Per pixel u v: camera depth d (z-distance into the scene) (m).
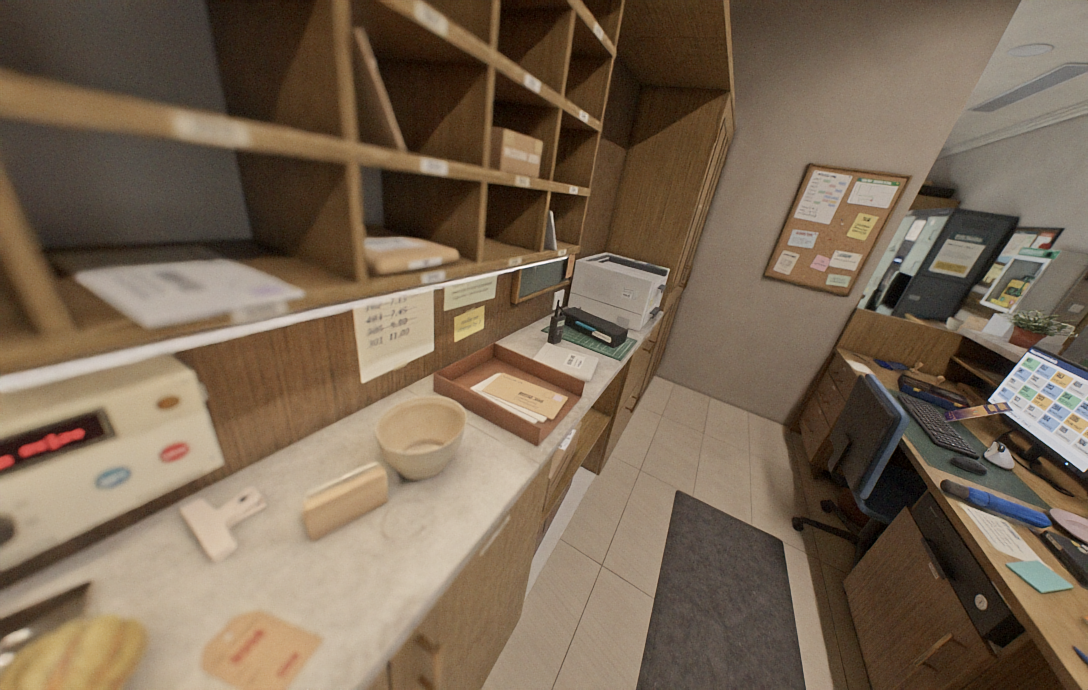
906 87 1.824
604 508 1.654
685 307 2.704
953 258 3.375
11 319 0.235
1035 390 1.365
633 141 1.704
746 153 2.233
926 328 2.038
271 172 0.425
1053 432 1.248
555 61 0.639
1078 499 1.163
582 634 1.172
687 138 1.592
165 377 0.408
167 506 0.514
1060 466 1.347
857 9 1.825
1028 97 2.874
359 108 0.378
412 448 0.694
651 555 1.476
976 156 4.083
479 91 0.495
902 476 1.558
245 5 0.358
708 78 1.385
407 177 0.609
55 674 0.296
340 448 0.669
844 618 1.371
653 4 0.938
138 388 0.389
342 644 0.408
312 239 0.425
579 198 0.917
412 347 0.855
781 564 1.539
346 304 0.411
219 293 0.316
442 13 0.487
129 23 0.351
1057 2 1.831
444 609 0.539
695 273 2.596
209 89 0.415
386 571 0.487
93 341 0.241
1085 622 0.744
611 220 1.869
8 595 0.395
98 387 0.374
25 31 0.305
